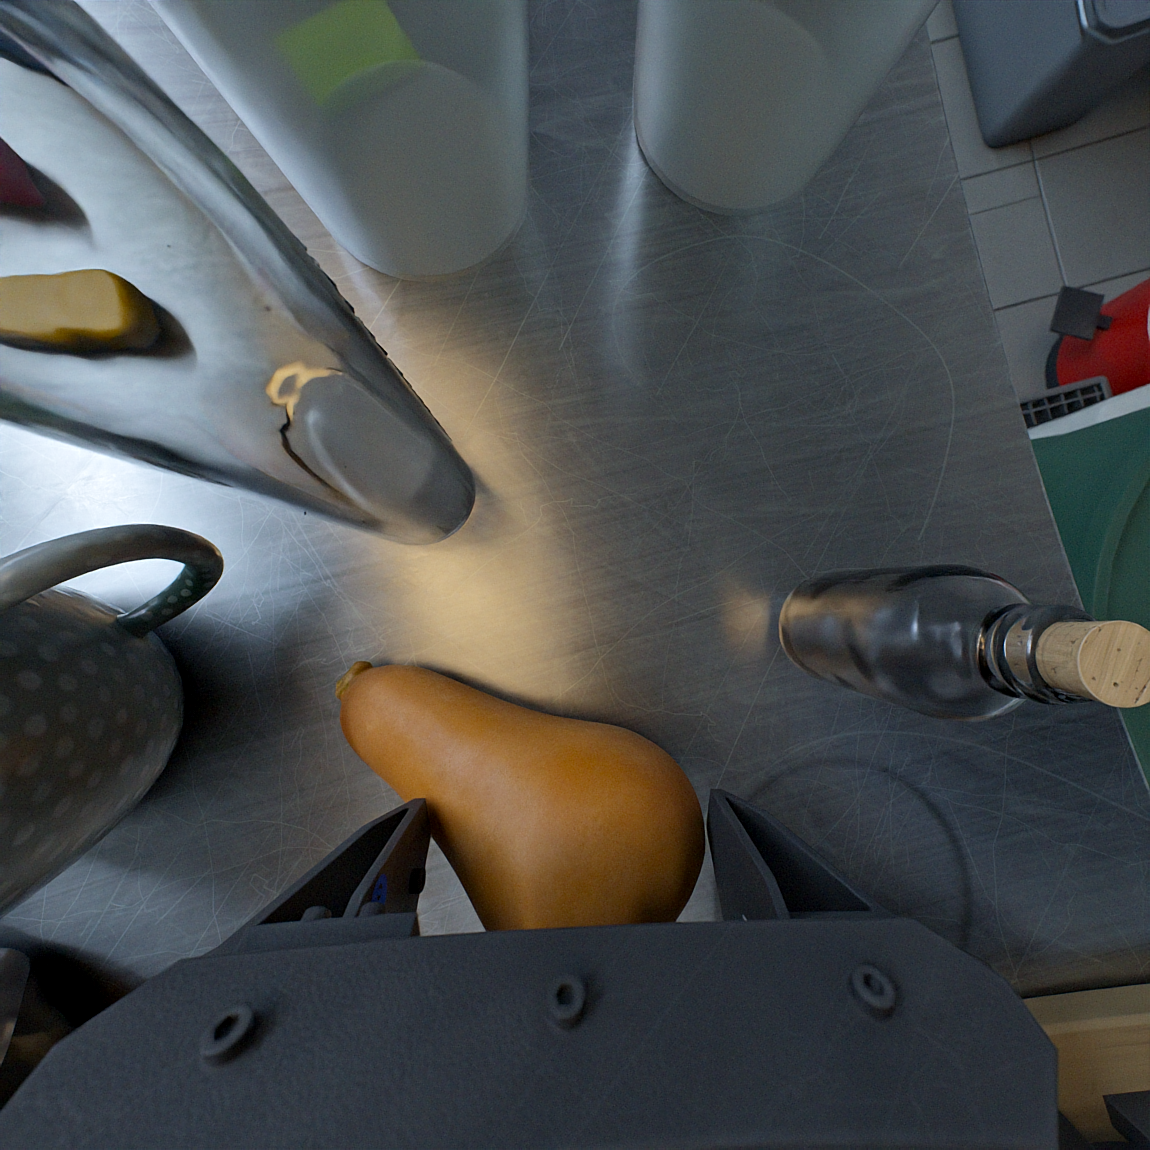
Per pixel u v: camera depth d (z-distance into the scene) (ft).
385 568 0.604
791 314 0.658
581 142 0.650
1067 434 1.524
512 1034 0.204
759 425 0.647
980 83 3.887
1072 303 3.427
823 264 0.664
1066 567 0.664
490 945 0.232
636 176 0.653
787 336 0.656
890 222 0.674
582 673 0.613
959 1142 0.185
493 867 0.414
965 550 0.656
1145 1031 0.593
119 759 0.441
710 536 0.634
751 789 0.620
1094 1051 0.588
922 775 0.636
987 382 0.671
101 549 0.378
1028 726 0.648
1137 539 1.143
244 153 0.620
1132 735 1.075
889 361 0.663
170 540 0.419
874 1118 0.188
